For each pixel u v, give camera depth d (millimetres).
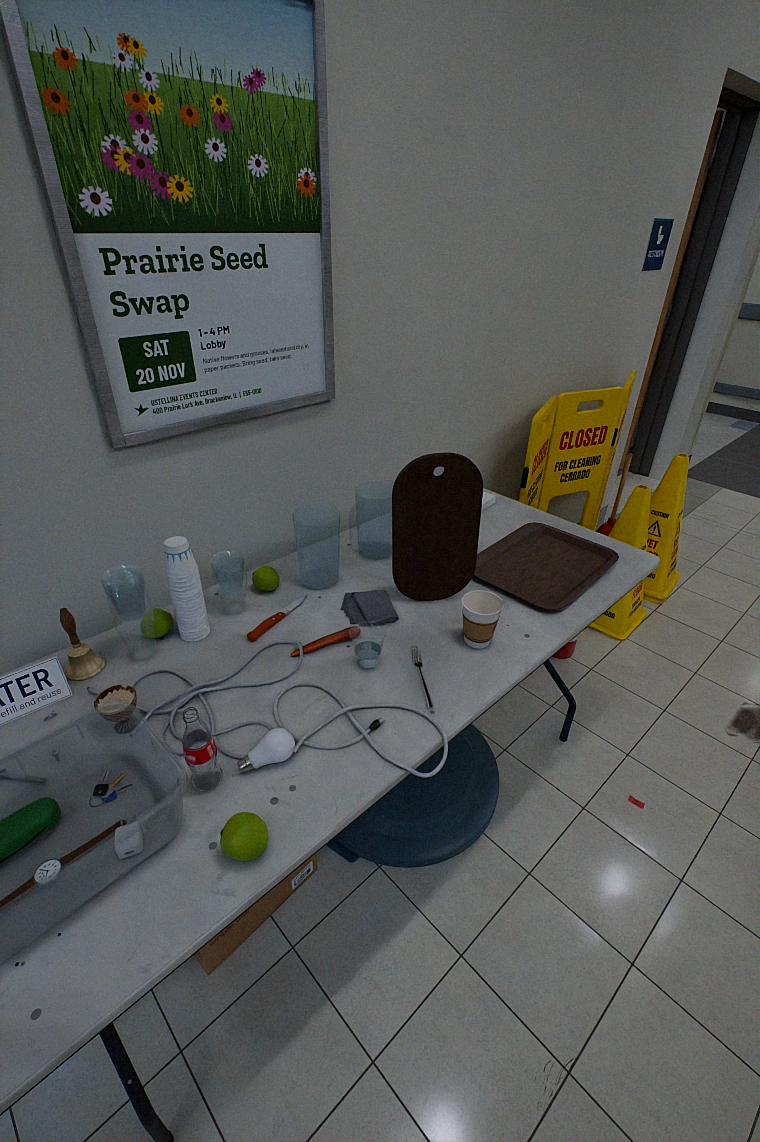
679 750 1917
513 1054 1210
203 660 1206
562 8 1522
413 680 1161
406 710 1089
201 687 1130
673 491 2487
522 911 1462
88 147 930
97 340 1049
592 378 2517
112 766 970
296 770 967
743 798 1759
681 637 2445
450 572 1366
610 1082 1172
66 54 865
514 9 1416
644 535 2311
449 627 1315
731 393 5198
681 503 2529
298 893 1495
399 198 1410
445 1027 1249
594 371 2503
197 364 1212
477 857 1585
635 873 1551
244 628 1303
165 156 1012
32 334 992
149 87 954
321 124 1174
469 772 1736
